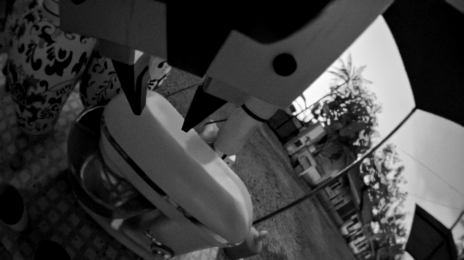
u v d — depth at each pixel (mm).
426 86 508
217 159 275
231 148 399
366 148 9295
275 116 8915
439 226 344
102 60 250
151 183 207
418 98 649
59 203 216
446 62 251
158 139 201
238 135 381
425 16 241
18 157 157
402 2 331
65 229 195
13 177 129
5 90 143
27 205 138
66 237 186
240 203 248
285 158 7554
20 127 177
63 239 177
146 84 83
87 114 242
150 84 324
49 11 101
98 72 257
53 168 242
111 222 272
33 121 187
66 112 341
